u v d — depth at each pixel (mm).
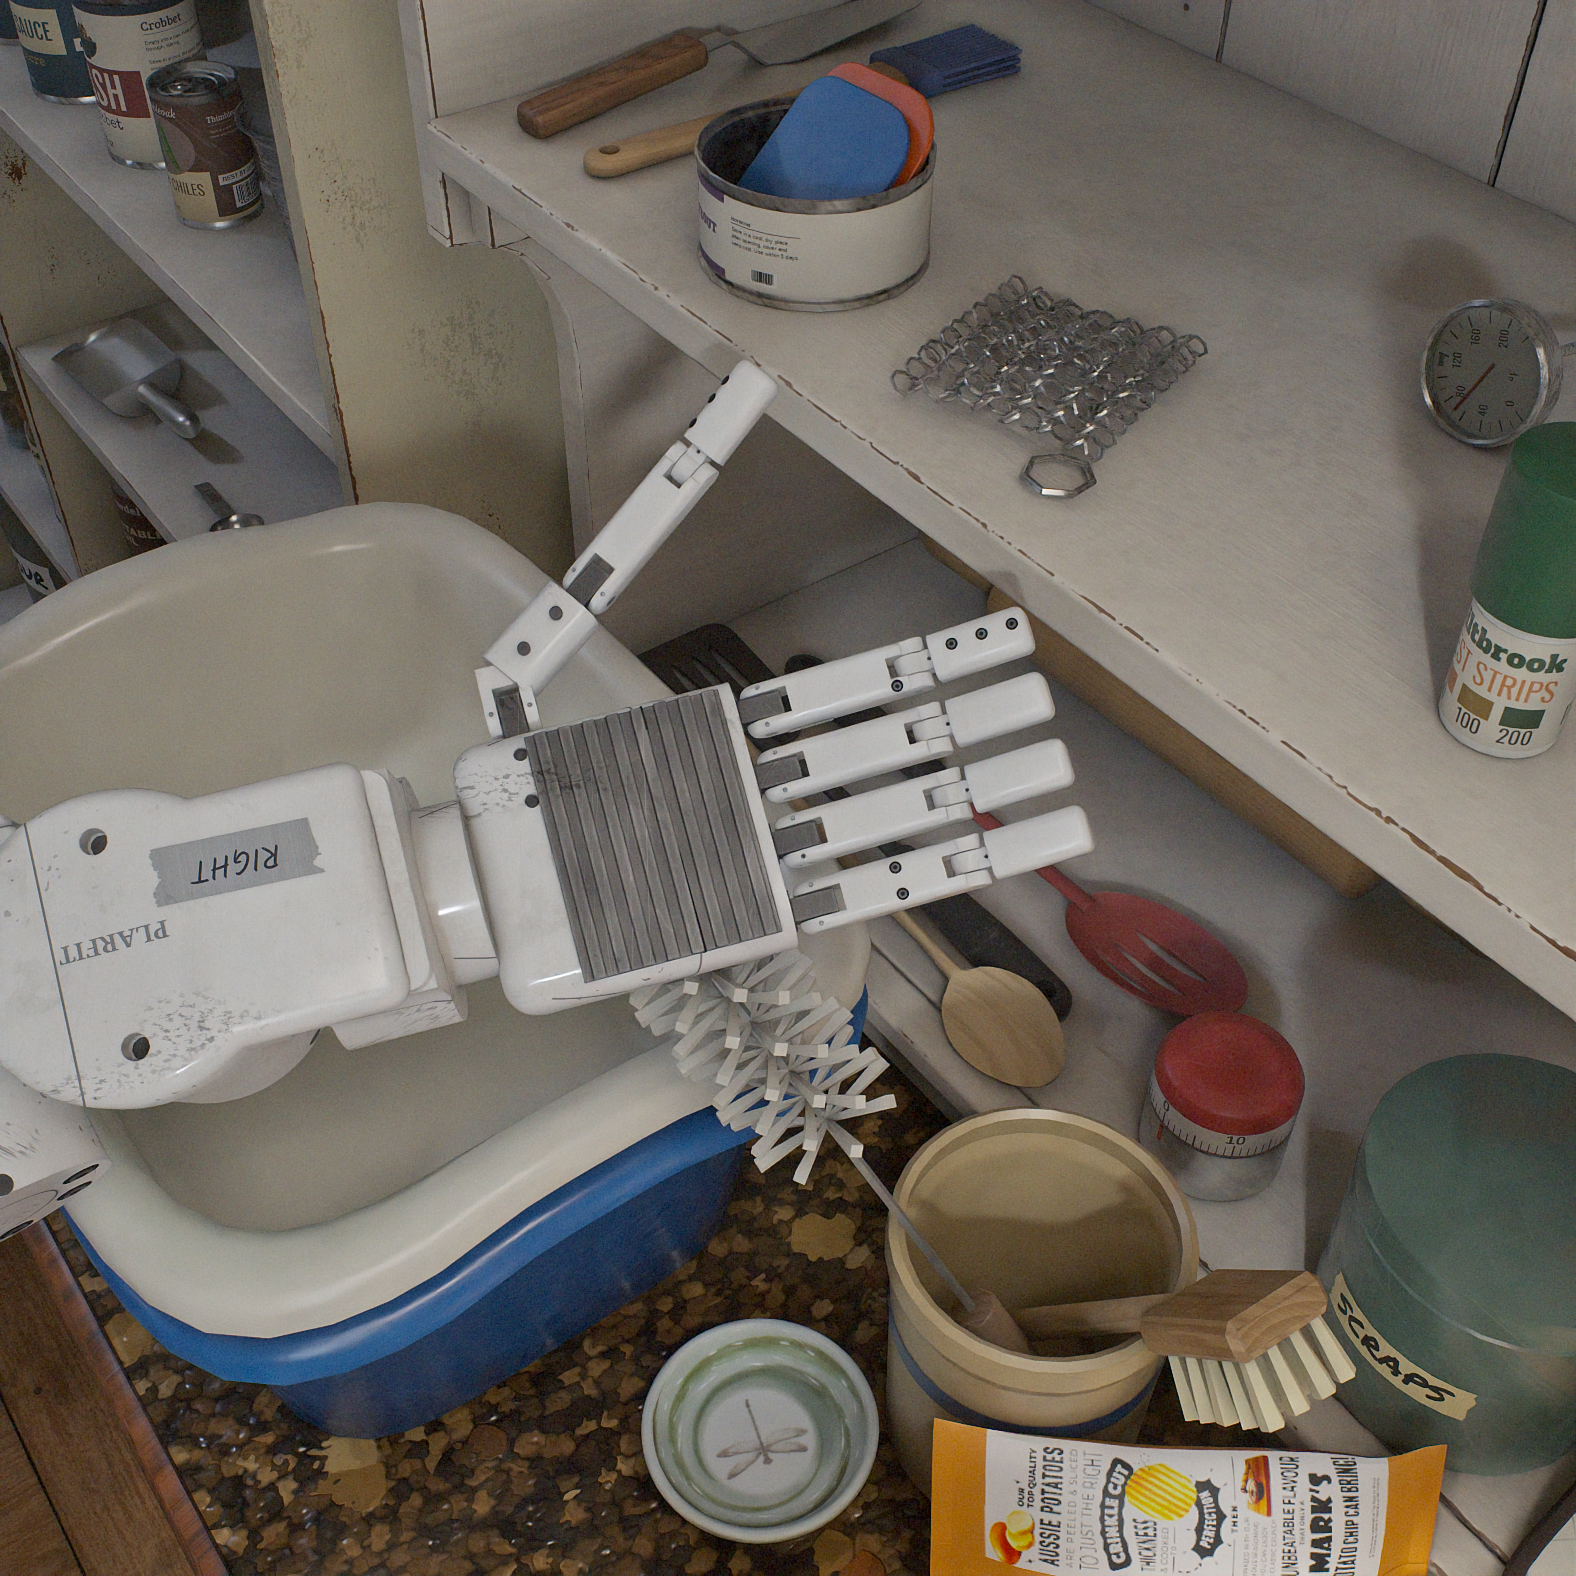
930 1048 848
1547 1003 869
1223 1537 654
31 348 1596
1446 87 738
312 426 1012
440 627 901
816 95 681
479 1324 721
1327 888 922
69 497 1711
